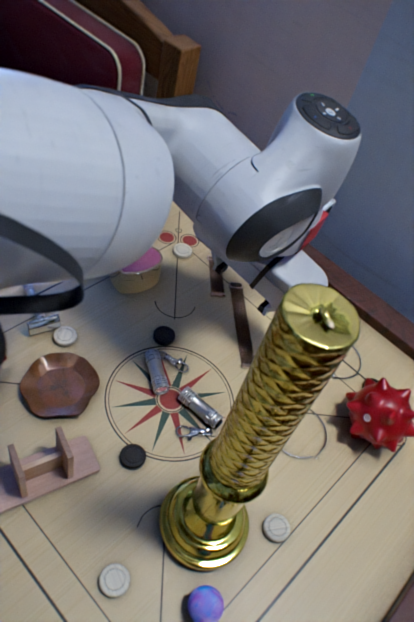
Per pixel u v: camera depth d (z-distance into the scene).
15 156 0.222
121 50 0.954
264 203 0.474
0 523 0.562
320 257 0.902
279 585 0.573
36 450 0.619
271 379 0.341
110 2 0.989
